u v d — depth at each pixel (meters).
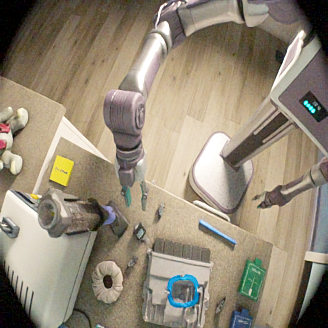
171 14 0.424
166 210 0.563
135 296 0.508
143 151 0.387
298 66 0.300
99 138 1.567
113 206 0.527
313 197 1.461
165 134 1.579
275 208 1.443
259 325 1.241
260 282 0.499
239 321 0.476
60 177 0.574
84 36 1.823
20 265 0.347
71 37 1.824
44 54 1.781
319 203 1.446
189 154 1.541
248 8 0.309
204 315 0.489
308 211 1.435
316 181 0.585
